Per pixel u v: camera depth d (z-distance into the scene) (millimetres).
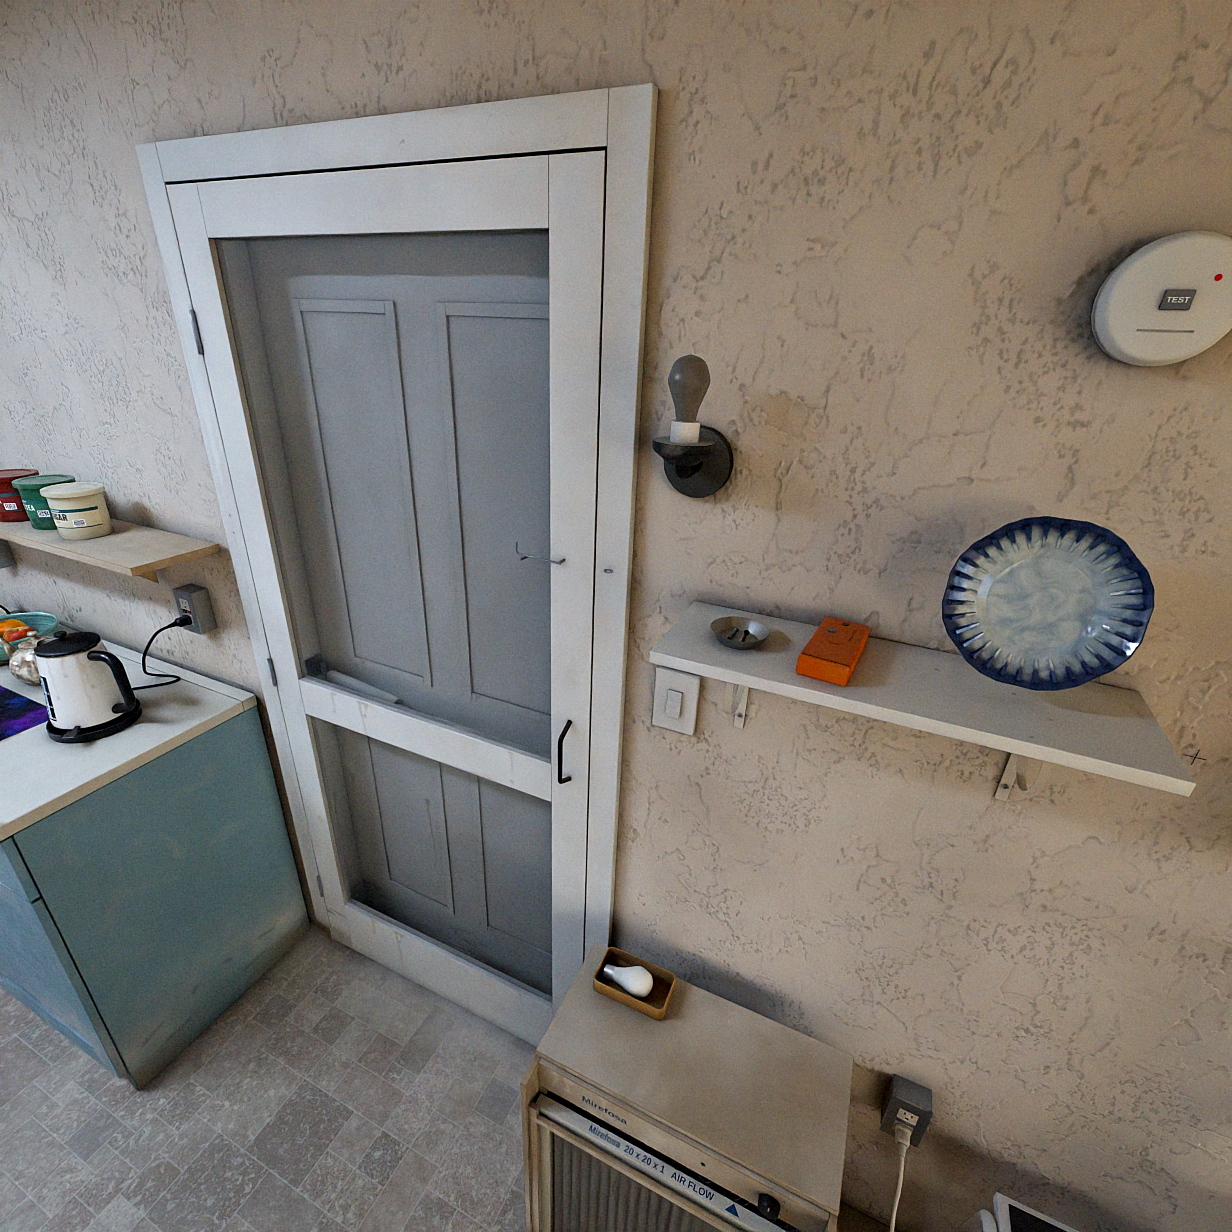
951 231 705
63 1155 1454
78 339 1433
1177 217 627
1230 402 661
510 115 838
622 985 1210
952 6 638
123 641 1873
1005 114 652
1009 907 983
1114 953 939
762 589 960
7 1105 1541
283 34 952
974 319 726
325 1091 1596
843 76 695
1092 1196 1125
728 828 1163
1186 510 710
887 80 681
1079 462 735
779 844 1127
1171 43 587
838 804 1045
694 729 1102
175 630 1727
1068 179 650
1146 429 698
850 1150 1353
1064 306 688
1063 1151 1115
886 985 1144
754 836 1144
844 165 724
